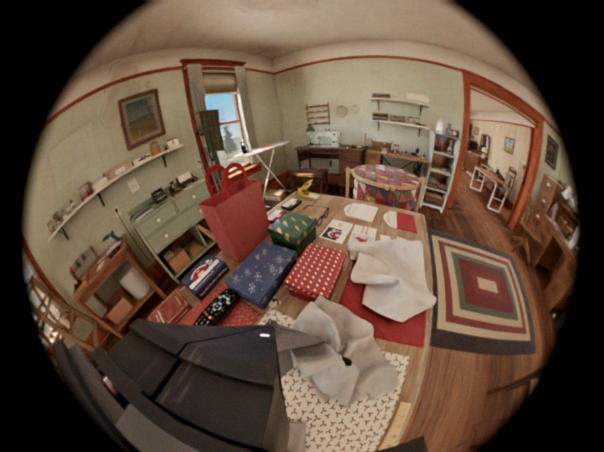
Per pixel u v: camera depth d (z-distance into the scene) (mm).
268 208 2458
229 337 51
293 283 388
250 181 576
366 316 359
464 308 821
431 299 300
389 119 1817
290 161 3176
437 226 1683
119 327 737
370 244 487
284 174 3251
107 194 788
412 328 304
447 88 1000
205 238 1830
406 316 314
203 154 1661
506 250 1055
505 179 1662
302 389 242
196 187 1376
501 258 1005
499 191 2176
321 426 170
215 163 1818
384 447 97
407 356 254
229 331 63
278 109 2522
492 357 389
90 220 653
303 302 417
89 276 547
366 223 663
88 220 631
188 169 1570
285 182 3314
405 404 166
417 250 426
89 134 383
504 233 1287
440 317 852
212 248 1831
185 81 1015
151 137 1020
